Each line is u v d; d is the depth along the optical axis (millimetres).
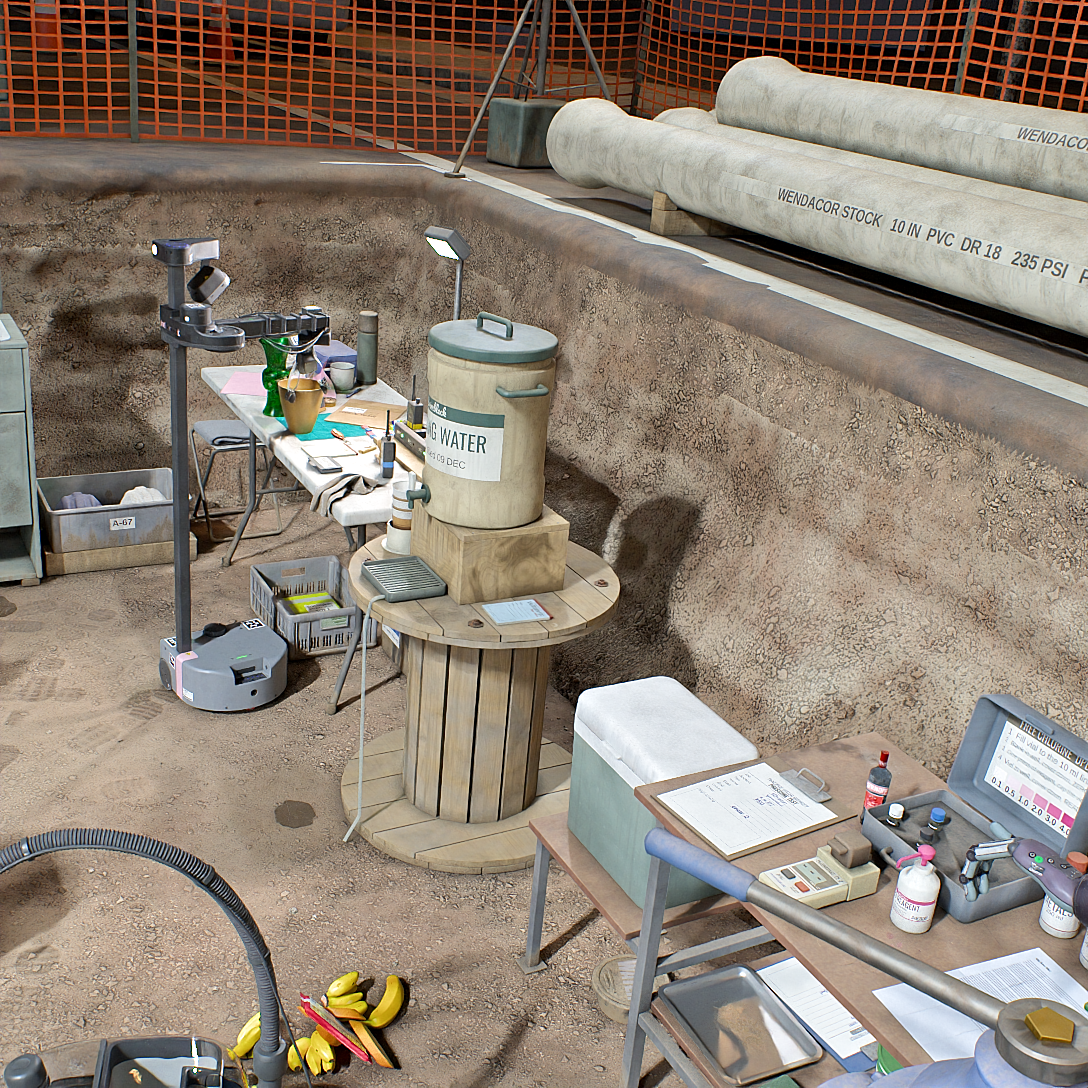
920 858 2286
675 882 2741
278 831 3566
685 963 2697
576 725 2895
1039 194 3907
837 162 4554
